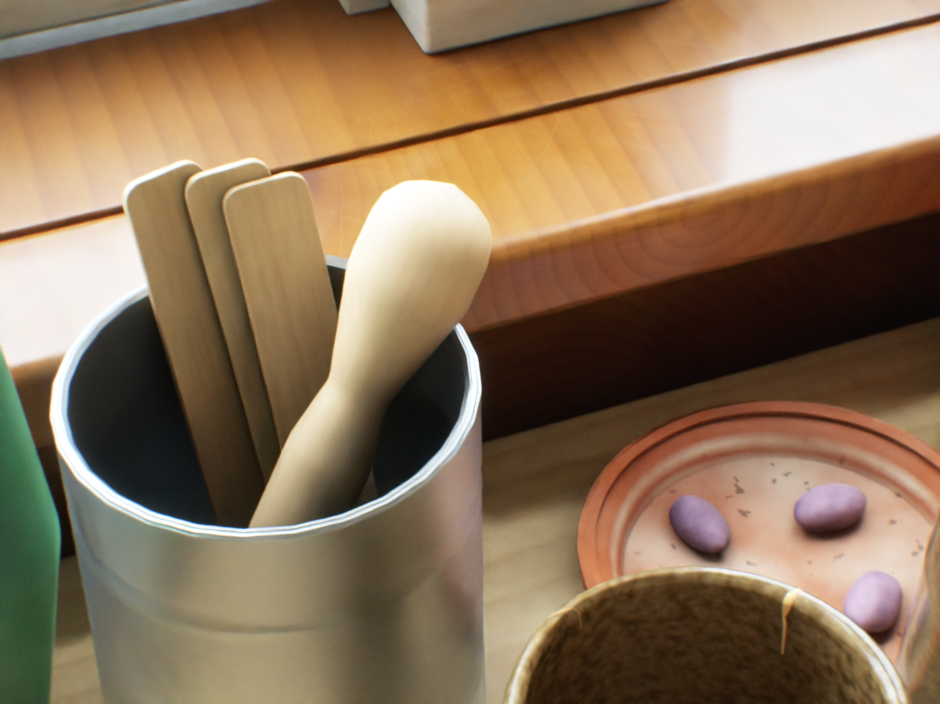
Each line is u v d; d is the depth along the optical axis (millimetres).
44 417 483
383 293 425
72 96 550
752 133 535
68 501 429
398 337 429
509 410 584
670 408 573
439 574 432
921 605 433
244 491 477
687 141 532
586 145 532
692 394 577
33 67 560
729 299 589
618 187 519
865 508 538
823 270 595
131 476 475
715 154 528
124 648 441
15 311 488
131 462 472
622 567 524
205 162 529
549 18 567
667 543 530
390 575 418
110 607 436
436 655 446
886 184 534
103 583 430
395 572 419
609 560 518
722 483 545
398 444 484
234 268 453
